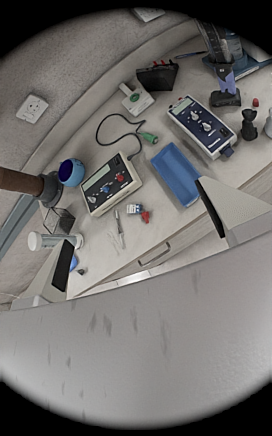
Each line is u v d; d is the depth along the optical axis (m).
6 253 1.325
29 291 0.080
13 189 0.615
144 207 0.568
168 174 0.536
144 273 1.535
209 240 1.311
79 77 0.554
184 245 1.112
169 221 0.527
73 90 0.592
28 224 1.179
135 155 0.598
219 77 0.354
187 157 0.515
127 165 0.553
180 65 0.540
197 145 0.502
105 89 0.634
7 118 0.534
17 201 0.942
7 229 1.056
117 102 0.659
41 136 0.699
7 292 2.134
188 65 0.525
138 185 0.560
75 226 0.701
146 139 0.566
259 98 0.410
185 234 0.762
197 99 0.507
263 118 0.408
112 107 0.668
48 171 0.823
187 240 0.973
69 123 0.698
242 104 0.438
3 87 0.418
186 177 0.510
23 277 1.955
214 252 1.286
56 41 0.375
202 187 0.077
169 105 0.552
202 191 0.075
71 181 0.657
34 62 0.408
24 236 1.273
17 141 0.648
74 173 0.646
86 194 0.619
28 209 1.020
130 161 0.592
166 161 0.542
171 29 0.459
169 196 0.533
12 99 0.483
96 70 0.558
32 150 0.732
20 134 0.630
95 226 0.653
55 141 0.740
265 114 0.405
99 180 0.597
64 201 0.744
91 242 0.656
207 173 0.485
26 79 0.449
